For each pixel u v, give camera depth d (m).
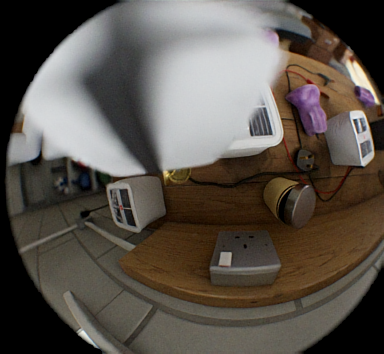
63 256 0.099
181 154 0.064
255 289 0.090
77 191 1.082
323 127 0.132
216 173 0.272
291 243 0.154
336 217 0.155
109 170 0.063
